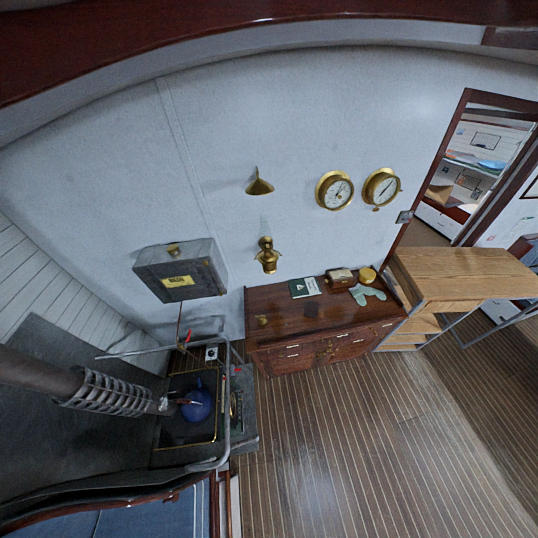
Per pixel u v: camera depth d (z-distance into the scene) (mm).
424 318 1406
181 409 787
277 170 721
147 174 630
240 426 1170
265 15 176
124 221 734
